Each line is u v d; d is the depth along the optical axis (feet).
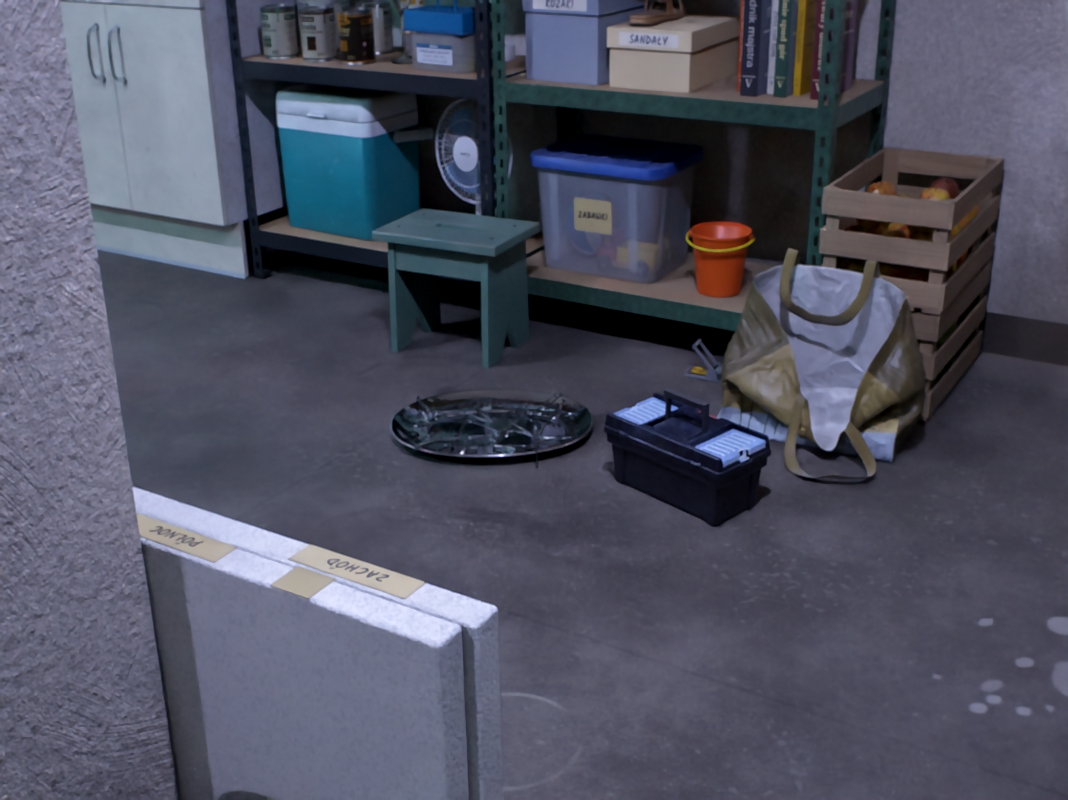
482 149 10.690
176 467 8.801
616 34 9.833
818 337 9.178
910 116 10.058
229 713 4.373
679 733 6.049
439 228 10.361
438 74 10.796
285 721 4.216
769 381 8.806
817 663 6.532
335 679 4.001
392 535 7.857
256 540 4.280
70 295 3.854
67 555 4.036
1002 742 5.930
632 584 7.270
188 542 4.274
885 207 8.771
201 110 11.909
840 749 5.914
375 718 3.959
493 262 10.079
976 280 9.625
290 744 4.244
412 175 12.206
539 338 10.915
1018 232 9.911
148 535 4.325
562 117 11.541
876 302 8.841
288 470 8.715
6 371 3.711
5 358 3.699
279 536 4.301
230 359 10.646
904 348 8.436
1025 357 10.203
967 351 9.837
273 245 12.385
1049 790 5.626
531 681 6.453
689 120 11.082
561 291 10.747
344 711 4.030
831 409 8.701
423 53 10.921
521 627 6.900
